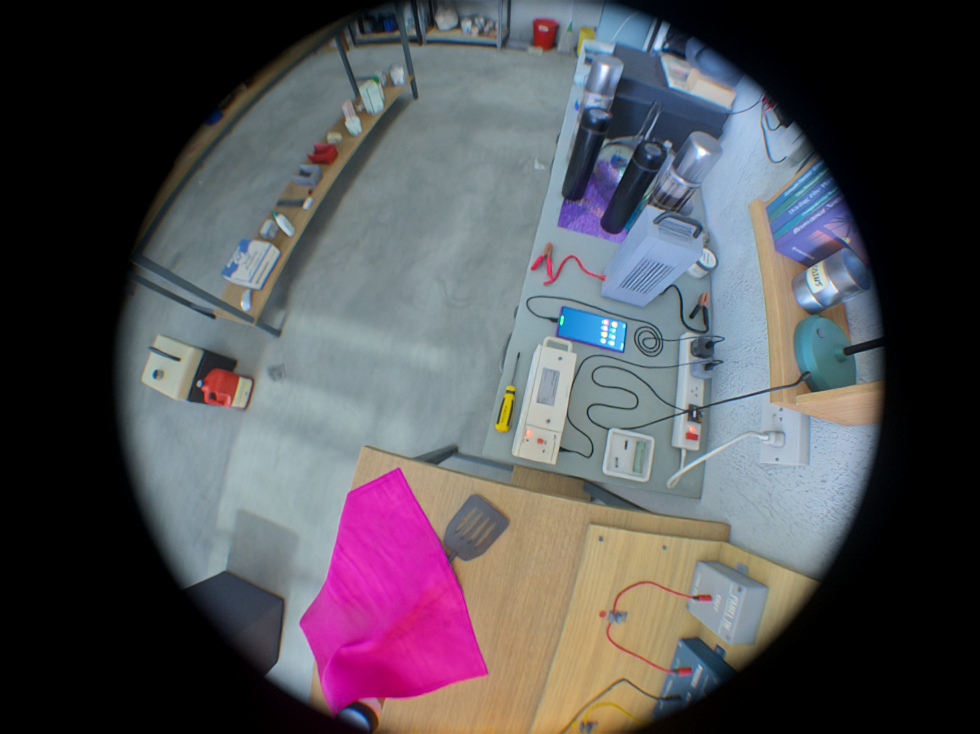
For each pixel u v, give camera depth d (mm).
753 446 421
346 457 1216
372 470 418
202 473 1154
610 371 571
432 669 342
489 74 1992
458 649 353
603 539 391
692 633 350
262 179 1643
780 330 269
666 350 587
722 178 624
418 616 358
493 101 1869
